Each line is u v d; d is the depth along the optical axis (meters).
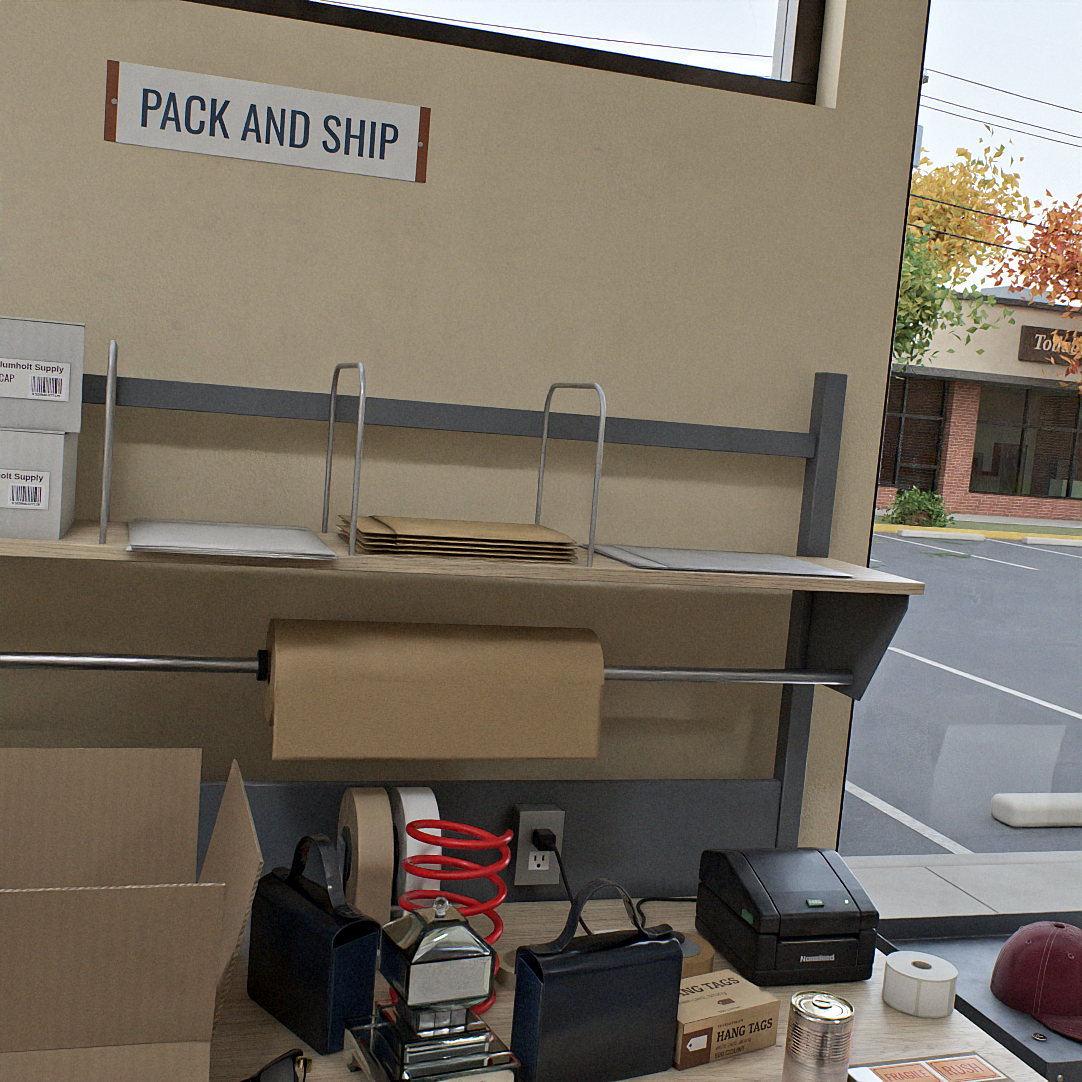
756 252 2.154
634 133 2.070
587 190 2.059
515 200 2.028
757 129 2.129
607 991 1.523
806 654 2.182
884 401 2.336
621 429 2.050
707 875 1.988
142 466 1.918
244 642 1.992
